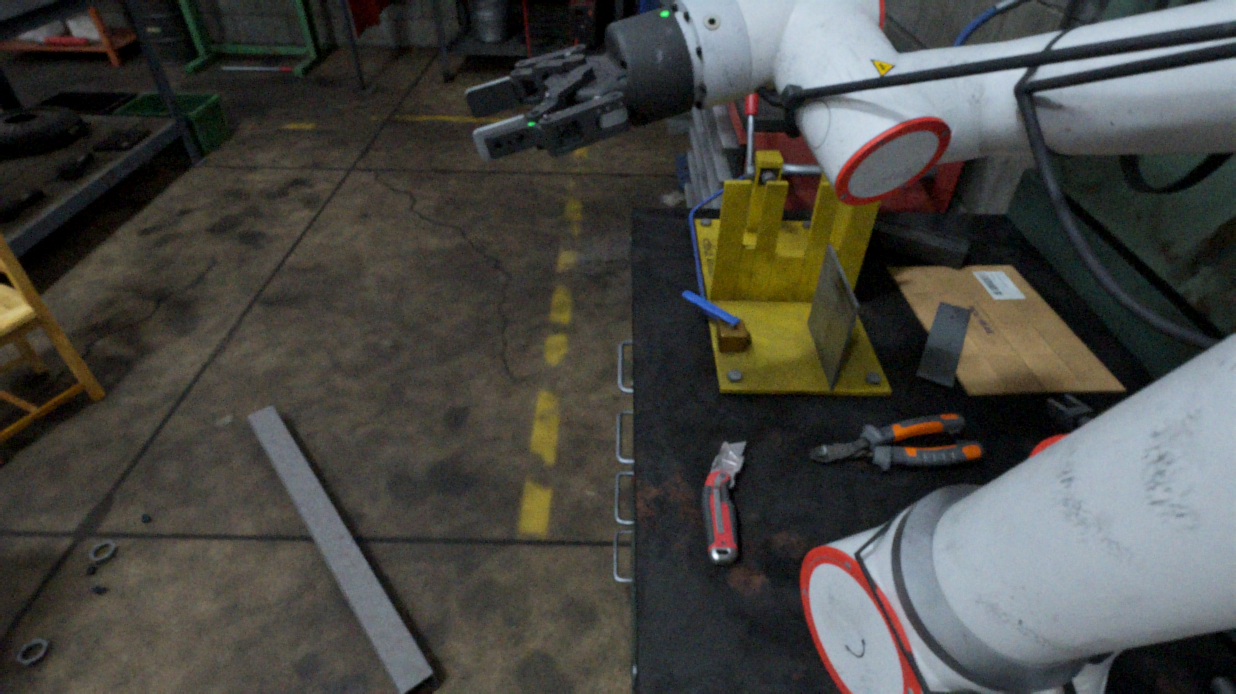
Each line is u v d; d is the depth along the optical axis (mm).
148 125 3113
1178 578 237
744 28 456
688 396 834
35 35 4484
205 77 4323
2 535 1668
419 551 1649
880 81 387
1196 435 221
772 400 831
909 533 380
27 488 1775
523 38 4447
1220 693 518
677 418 804
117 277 2546
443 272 2613
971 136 449
